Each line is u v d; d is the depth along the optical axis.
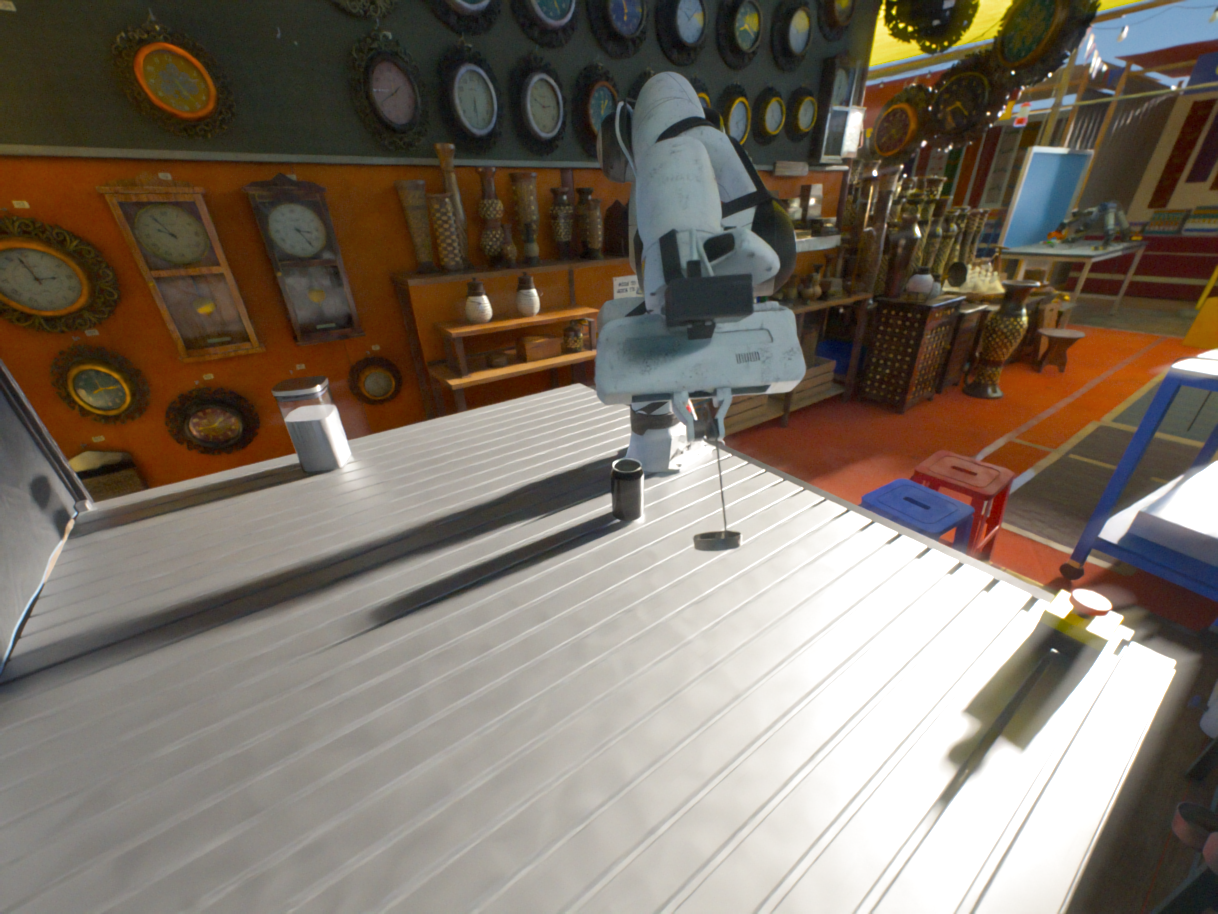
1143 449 1.700
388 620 0.770
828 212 3.736
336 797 0.539
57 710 0.651
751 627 0.734
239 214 1.824
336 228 2.006
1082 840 0.487
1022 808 0.523
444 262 2.041
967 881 0.460
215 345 1.912
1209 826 0.829
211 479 1.190
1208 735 1.422
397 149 2.015
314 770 0.565
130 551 0.944
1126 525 1.937
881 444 3.108
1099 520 1.850
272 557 0.915
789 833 0.496
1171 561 1.747
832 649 0.695
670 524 0.973
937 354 3.502
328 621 0.769
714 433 0.456
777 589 0.803
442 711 0.626
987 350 3.659
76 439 1.797
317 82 1.805
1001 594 0.782
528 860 0.483
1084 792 0.525
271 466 1.245
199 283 1.817
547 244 2.545
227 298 1.878
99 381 1.735
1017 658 0.675
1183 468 2.745
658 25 2.427
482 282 1.943
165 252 1.699
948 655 0.681
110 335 1.748
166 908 0.460
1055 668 0.660
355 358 2.221
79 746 0.601
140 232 1.647
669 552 0.895
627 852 0.487
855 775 0.544
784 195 3.402
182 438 1.946
